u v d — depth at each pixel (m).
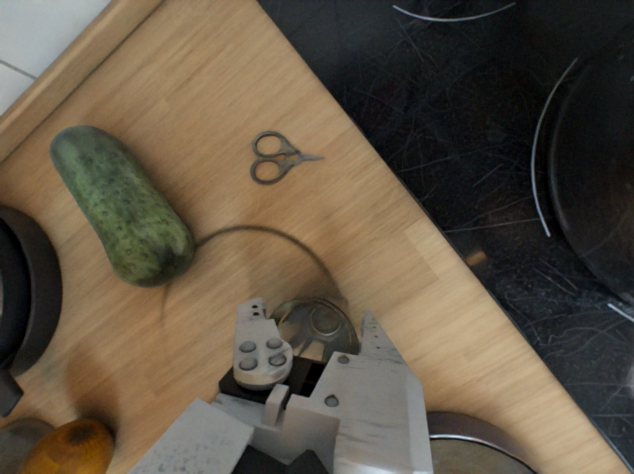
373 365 0.100
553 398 0.169
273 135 0.216
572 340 0.165
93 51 0.243
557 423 0.168
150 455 0.063
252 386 0.092
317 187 0.207
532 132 0.174
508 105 0.177
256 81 0.221
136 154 0.244
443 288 0.185
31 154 0.271
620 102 0.118
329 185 0.205
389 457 0.068
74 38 0.238
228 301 0.219
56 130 0.265
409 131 0.190
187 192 0.231
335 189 0.204
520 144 0.175
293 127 0.213
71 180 0.194
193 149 0.231
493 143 0.178
